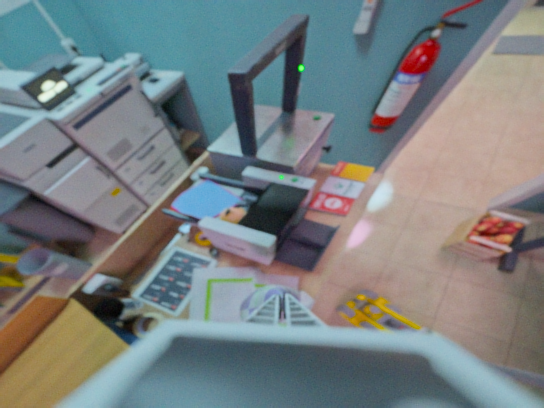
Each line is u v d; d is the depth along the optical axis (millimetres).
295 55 480
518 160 1666
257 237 468
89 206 1428
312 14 917
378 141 1346
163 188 1823
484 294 1294
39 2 1151
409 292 1357
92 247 1867
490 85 2069
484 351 1173
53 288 1736
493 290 1297
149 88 1368
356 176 730
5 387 426
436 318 1273
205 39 1172
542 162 1630
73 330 446
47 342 456
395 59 951
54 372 400
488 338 1196
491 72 2148
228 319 588
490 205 1509
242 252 598
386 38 900
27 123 992
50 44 1264
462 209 1552
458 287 1331
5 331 431
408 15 818
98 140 1196
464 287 1326
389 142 1325
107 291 584
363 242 1545
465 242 1290
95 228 1959
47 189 1175
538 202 1322
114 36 1359
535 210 1381
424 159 1793
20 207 1321
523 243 1277
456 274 1365
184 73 1417
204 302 619
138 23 1228
